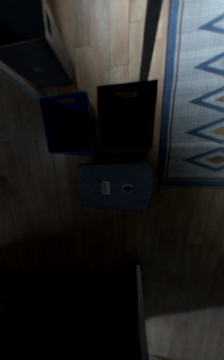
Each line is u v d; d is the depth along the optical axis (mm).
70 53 654
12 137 837
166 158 693
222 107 594
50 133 546
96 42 622
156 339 1070
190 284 874
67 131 671
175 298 927
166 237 818
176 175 706
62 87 703
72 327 729
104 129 539
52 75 627
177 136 658
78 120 680
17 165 885
